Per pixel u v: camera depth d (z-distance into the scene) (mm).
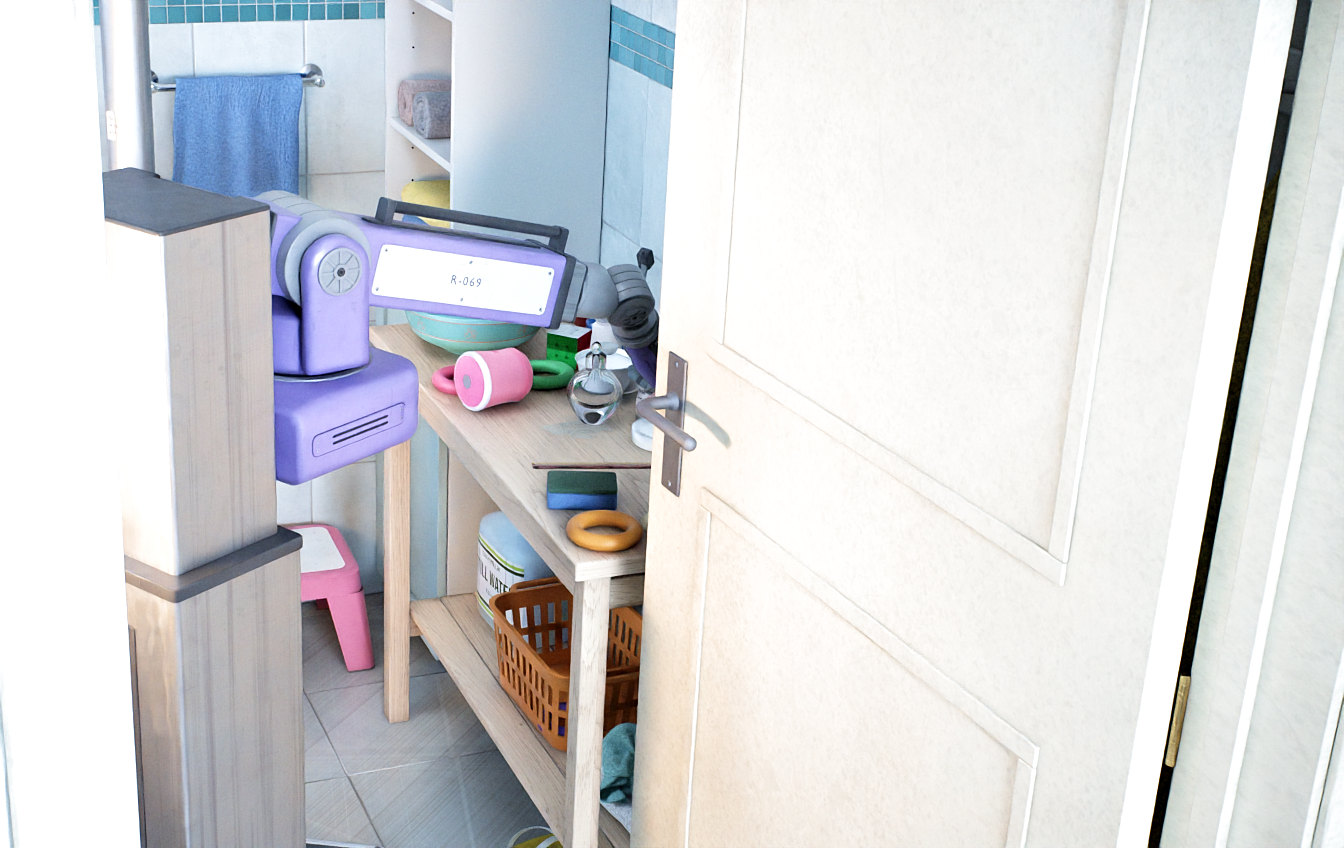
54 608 975
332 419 2103
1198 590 1858
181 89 3376
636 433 2811
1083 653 1608
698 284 2132
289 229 2109
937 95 1690
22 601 967
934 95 1693
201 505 2001
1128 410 1518
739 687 2169
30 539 957
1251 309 1737
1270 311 1422
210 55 3456
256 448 2046
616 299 2447
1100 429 1551
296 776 2209
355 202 3665
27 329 917
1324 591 1400
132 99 2114
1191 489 1485
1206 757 1528
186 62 3444
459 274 2268
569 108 3303
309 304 2106
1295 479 1411
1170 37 1422
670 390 2218
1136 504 1524
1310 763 1433
